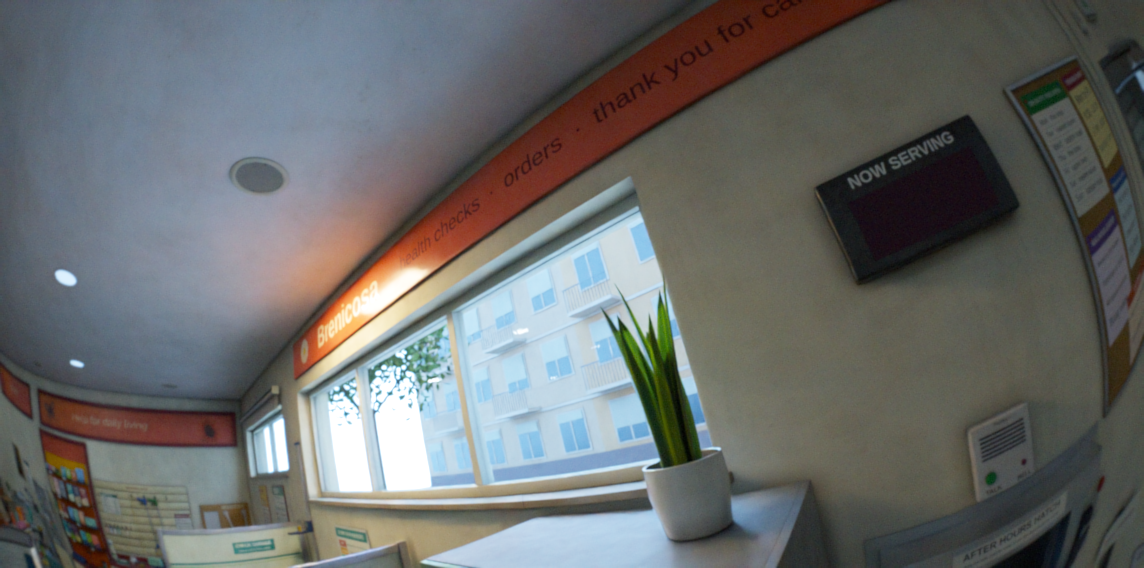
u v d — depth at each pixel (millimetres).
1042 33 353
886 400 658
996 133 533
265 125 1041
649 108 1060
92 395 2515
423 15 899
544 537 844
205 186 1153
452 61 1072
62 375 1940
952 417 567
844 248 702
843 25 756
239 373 3301
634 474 1068
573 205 1202
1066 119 368
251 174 1204
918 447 601
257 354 2935
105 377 2406
